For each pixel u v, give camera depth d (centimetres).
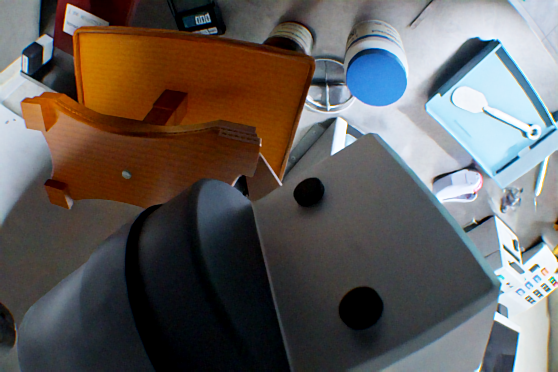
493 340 57.0
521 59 29.6
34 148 17.7
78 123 10.1
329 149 42.2
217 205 5.1
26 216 15.5
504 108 34.4
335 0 33.4
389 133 46.5
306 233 5.6
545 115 31.9
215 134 9.9
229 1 36.6
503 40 29.0
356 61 28.7
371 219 5.0
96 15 38.9
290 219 6.1
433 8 29.5
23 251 14.5
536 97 30.7
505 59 29.3
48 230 16.0
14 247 14.3
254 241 5.8
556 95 30.3
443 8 29.5
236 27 39.5
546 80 29.6
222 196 5.6
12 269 13.6
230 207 5.6
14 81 45.6
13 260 13.9
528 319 91.6
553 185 41.5
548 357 90.1
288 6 35.6
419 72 37.5
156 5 38.5
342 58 39.5
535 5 74.8
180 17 37.8
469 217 54.4
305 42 34.6
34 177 16.9
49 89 47.8
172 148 10.5
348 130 47.1
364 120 46.1
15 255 14.1
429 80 37.8
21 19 118.3
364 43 29.4
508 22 26.8
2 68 126.8
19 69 46.5
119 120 10.9
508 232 51.6
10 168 16.1
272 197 6.8
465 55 33.1
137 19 40.7
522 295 61.3
